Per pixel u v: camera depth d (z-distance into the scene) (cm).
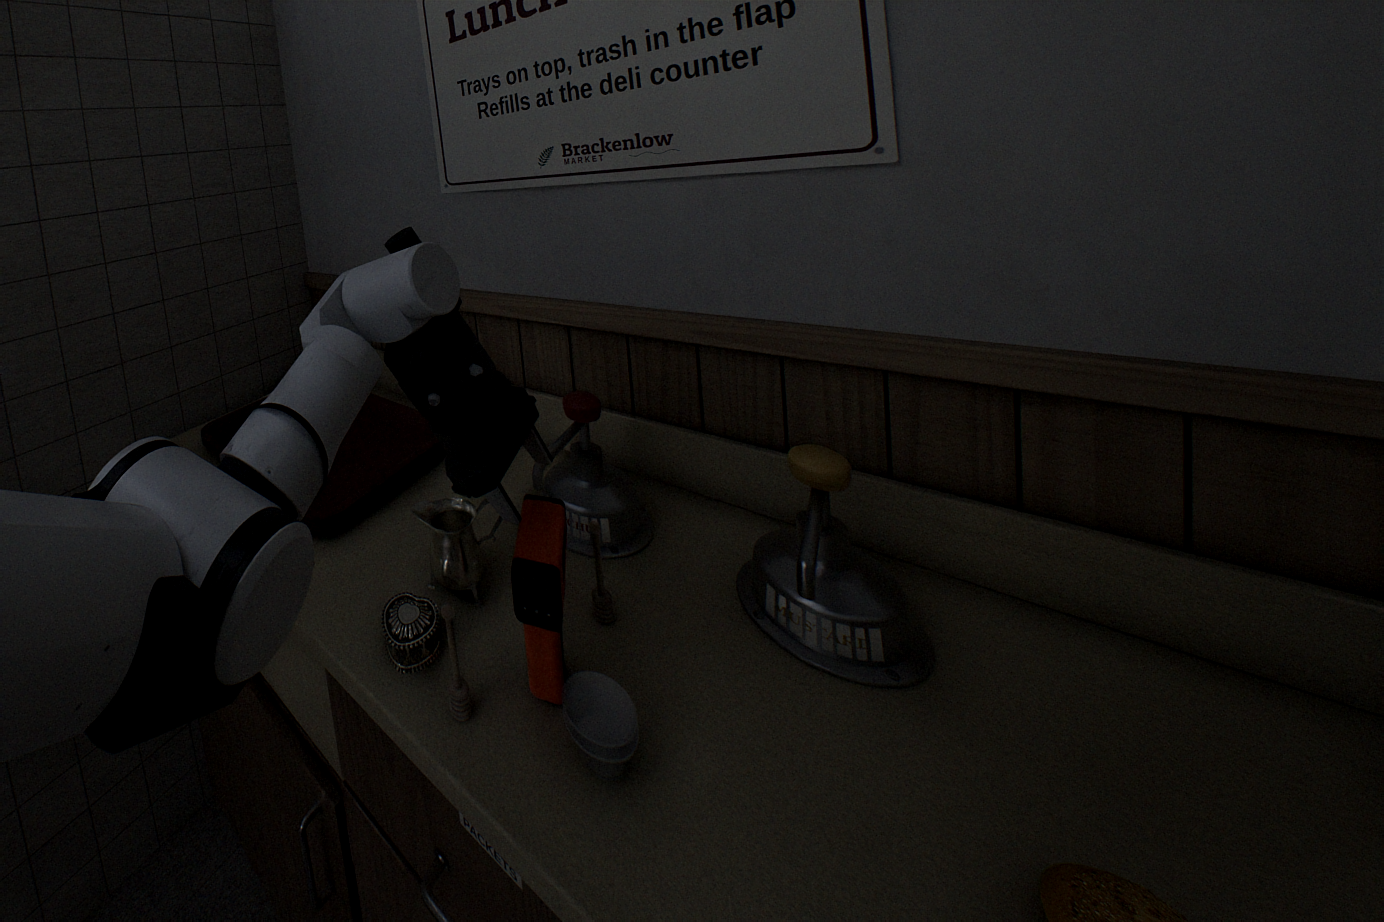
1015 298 44.5
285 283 129.3
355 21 108.5
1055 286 42.6
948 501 47.6
